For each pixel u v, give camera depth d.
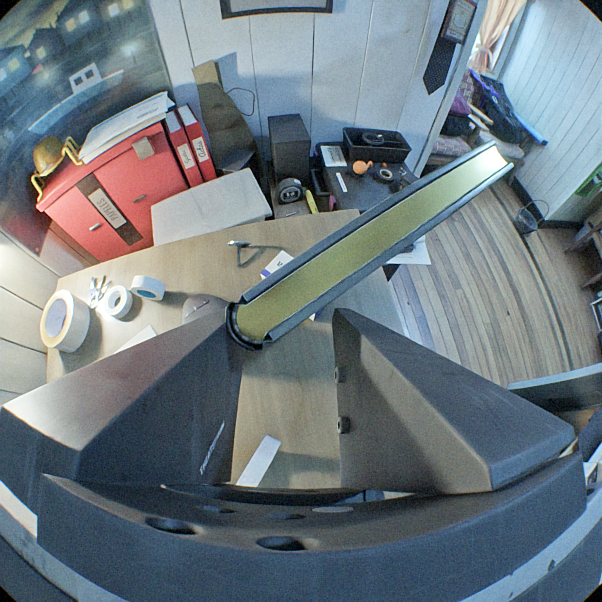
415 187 0.074
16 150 0.220
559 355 1.033
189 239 0.416
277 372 0.335
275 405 0.318
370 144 0.598
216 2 0.228
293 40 0.364
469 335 1.103
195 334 0.057
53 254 0.412
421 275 1.225
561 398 0.681
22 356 0.281
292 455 0.293
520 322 1.125
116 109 0.393
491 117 1.143
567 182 0.978
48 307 0.315
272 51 0.386
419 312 1.150
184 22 0.255
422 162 0.810
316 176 0.682
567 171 0.937
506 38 0.684
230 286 0.382
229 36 0.324
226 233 0.419
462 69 0.411
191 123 0.411
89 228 0.450
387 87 0.510
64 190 0.326
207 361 0.055
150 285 0.329
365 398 0.057
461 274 1.234
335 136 0.678
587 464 0.247
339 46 0.388
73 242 0.494
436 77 0.439
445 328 1.118
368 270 0.073
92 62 0.237
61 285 0.385
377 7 0.270
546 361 1.026
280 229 0.422
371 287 0.382
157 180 0.475
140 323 0.357
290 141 0.510
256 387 0.327
